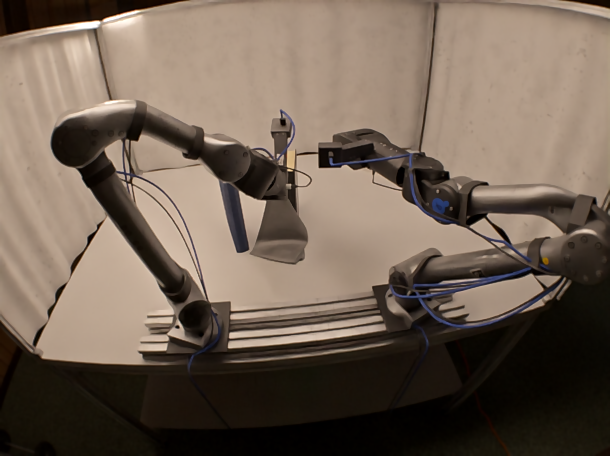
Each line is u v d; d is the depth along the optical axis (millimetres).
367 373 1190
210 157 425
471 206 396
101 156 351
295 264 825
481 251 416
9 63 521
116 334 640
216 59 1112
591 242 230
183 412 1058
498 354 821
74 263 1778
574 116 534
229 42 1076
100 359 581
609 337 1298
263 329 660
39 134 687
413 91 1272
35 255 669
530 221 747
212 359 598
